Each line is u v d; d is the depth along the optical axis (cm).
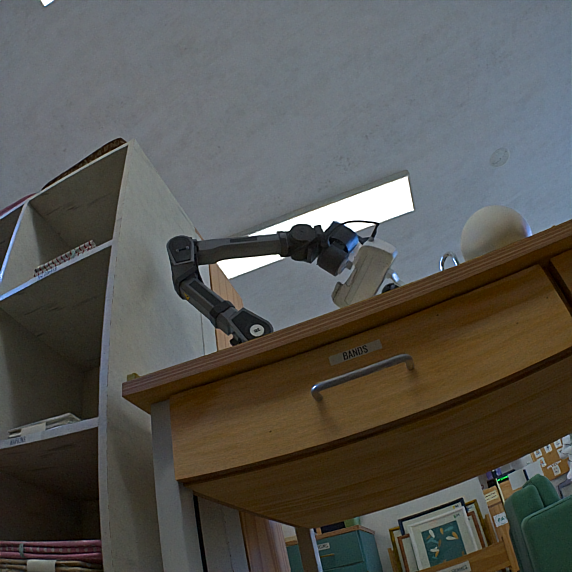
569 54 185.8
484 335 51.9
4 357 88.9
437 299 56.8
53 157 187.4
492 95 203.8
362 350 56.7
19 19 133.7
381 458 60.4
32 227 116.4
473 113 211.4
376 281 95.3
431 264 300.6
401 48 179.2
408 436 54.8
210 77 176.7
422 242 281.6
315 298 304.8
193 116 189.5
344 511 90.0
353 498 79.8
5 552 54.7
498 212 75.2
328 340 59.1
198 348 108.1
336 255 98.1
